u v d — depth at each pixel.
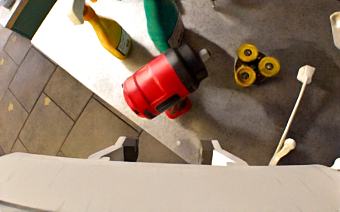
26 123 1.825
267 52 0.435
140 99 0.268
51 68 1.857
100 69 0.554
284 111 0.403
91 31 0.592
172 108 0.381
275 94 0.414
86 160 0.096
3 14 0.861
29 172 0.081
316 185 0.080
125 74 0.527
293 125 0.392
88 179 0.081
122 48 0.495
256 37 0.448
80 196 0.071
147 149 1.427
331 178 0.083
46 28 0.661
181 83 0.262
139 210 0.067
